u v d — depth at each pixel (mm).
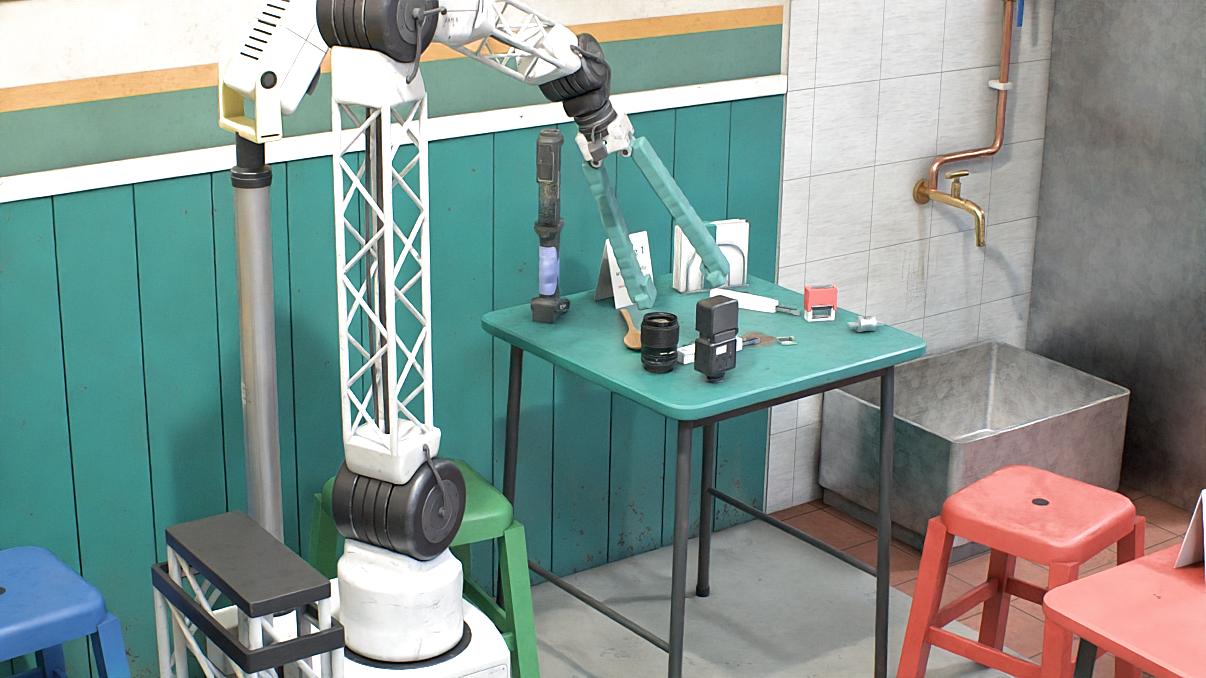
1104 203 4539
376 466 2646
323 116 3463
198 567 2585
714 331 3127
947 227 4539
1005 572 3642
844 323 3494
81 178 3195
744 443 4318
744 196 4113
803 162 4200
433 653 2725
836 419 4386
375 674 2685
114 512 3415
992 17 4436
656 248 4006
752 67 4041
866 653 3793
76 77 3160
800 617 3941
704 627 3892
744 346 3359
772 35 4050
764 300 3550
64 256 3223
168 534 2659
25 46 3091
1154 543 4308
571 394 3977
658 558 4201
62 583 3008
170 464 3458
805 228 4259
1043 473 3524
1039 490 3457
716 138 4021
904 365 4556
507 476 3582
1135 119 4415
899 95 4322
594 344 3354
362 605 2698
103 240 3259
